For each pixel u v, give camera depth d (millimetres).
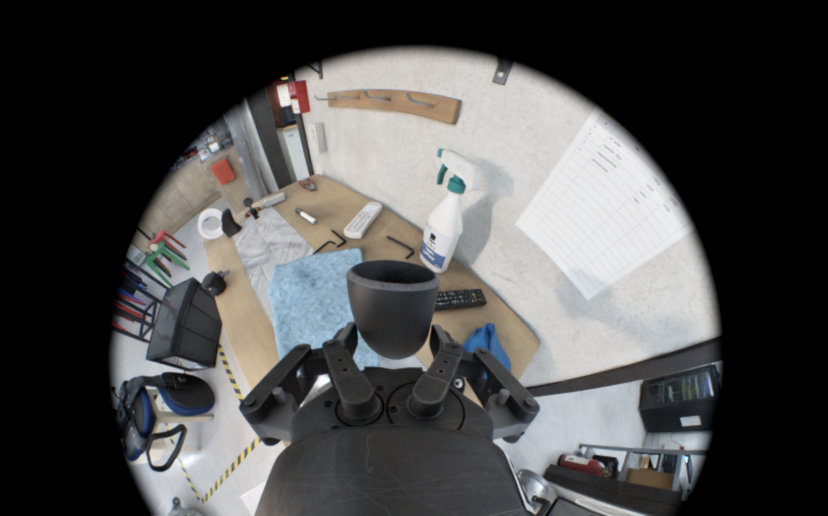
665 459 756
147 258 598
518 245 310
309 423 55
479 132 178
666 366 159
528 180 199
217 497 657
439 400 60
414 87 145
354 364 79
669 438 985
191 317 704
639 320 187
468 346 356
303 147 449
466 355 115
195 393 690
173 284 1008
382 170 381
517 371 375
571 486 780
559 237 231
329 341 103
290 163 1105
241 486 741
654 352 180
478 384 112
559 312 334
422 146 261
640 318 183
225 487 703
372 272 136
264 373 295
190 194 1019
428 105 160
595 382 334
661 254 106
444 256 362
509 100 105
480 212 315
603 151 85
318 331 327
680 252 79
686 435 761
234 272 345
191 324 706
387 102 185
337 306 352
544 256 282
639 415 1419
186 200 1026
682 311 109
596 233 176
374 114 232
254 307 328
